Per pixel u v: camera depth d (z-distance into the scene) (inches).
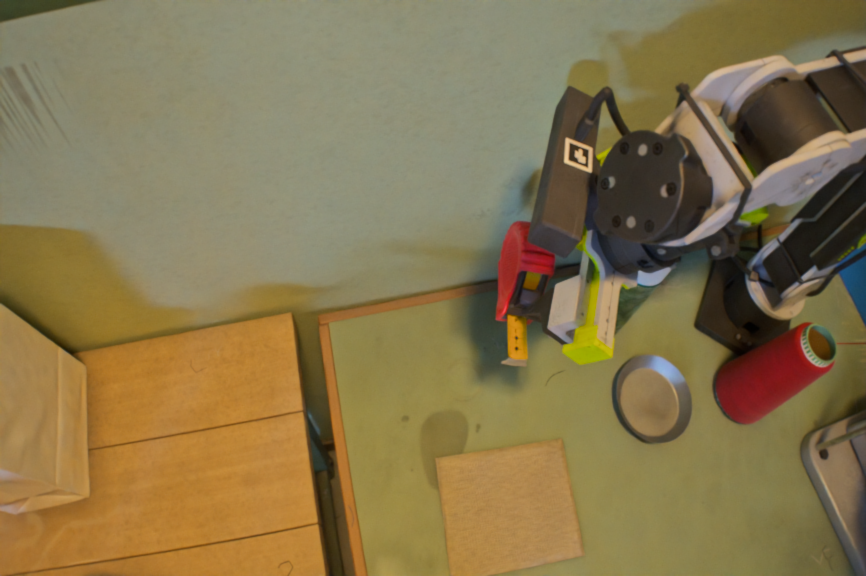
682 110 12.09
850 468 24.34
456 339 26.74
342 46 14.07
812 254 21.33
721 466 24.87
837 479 24.04
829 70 11.84
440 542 22.47
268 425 23.26
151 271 20.39
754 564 22.81
